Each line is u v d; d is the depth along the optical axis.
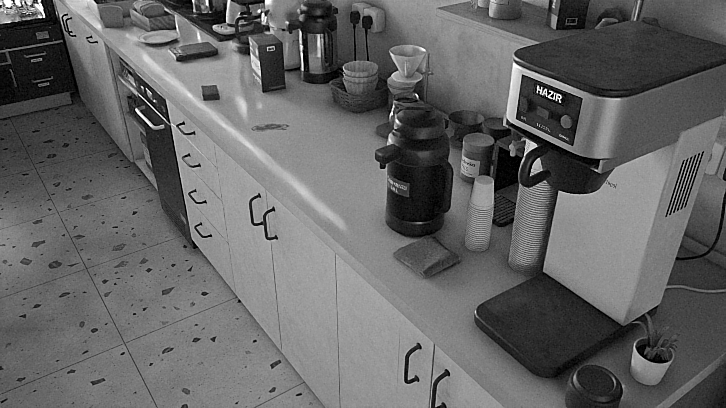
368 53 2.506
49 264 2.976
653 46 1.057
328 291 1.796
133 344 2.528
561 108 0.960
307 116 2.260
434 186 1.548
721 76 1.029
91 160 3.868
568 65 0.977
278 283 2.136
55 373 2.397
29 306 2.722
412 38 2.244
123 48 2.912
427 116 1.499
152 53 2.852
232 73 2.633
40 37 4.259
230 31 3.048
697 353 1.269
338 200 1.769
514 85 1.032
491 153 1.810
